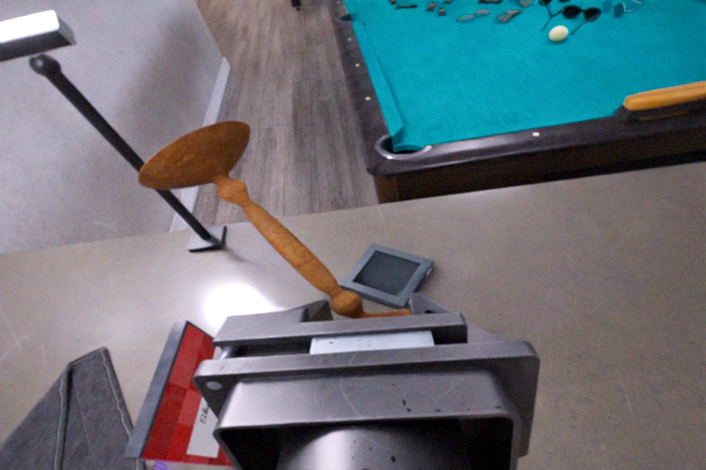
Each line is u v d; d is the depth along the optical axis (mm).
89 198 1407
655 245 563
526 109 1113
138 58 1978
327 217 709
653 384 437
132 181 1686
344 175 2157
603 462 394
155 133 1972
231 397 119
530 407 130
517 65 1302
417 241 636
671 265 537
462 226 644
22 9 1303
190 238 725
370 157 1009
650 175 661
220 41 4063
